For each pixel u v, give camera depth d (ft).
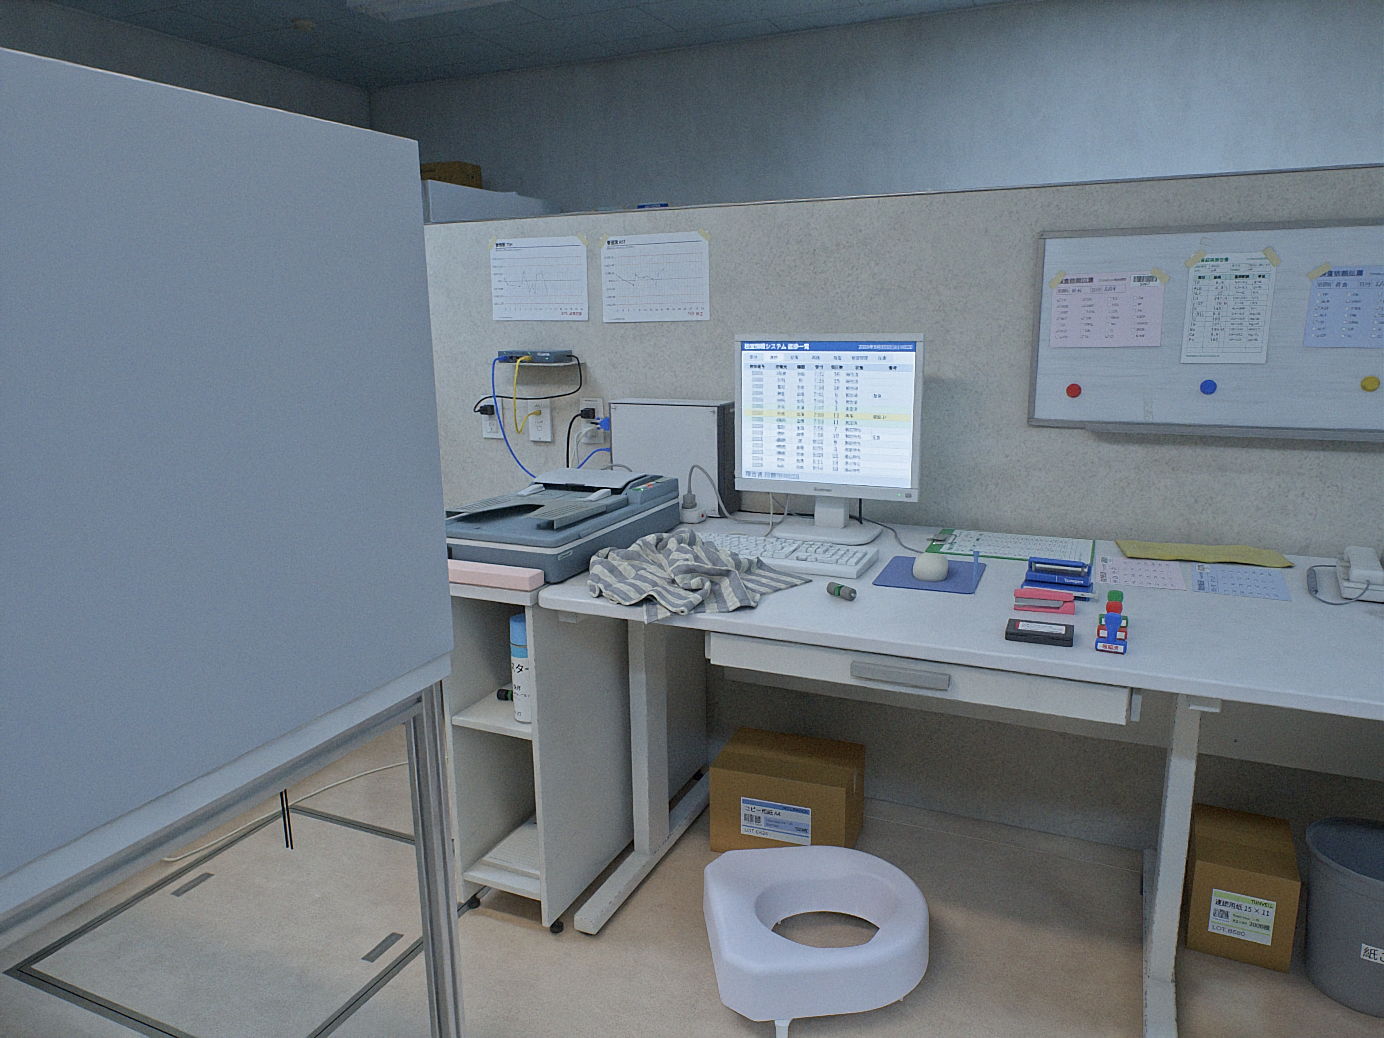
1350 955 5.472
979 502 7.132
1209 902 5.959
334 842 7.443
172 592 2.583
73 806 2.381
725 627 5.173
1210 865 5.912
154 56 14.956
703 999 5.696
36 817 2.300
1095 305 6.496
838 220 7.135
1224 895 5.910
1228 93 13.231
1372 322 5.882
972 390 6.988
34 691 2.273
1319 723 6.218
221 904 6.679
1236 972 5.862
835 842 6.868
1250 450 6.336
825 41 15.279
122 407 2.414
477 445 8.920
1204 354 6.286
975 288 6.836
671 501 7.185
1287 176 5.949
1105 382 6.570
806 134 15.699
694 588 5.454
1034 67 14.141
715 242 7.564
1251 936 5.888
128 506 2.450
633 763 6.824
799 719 8.120
